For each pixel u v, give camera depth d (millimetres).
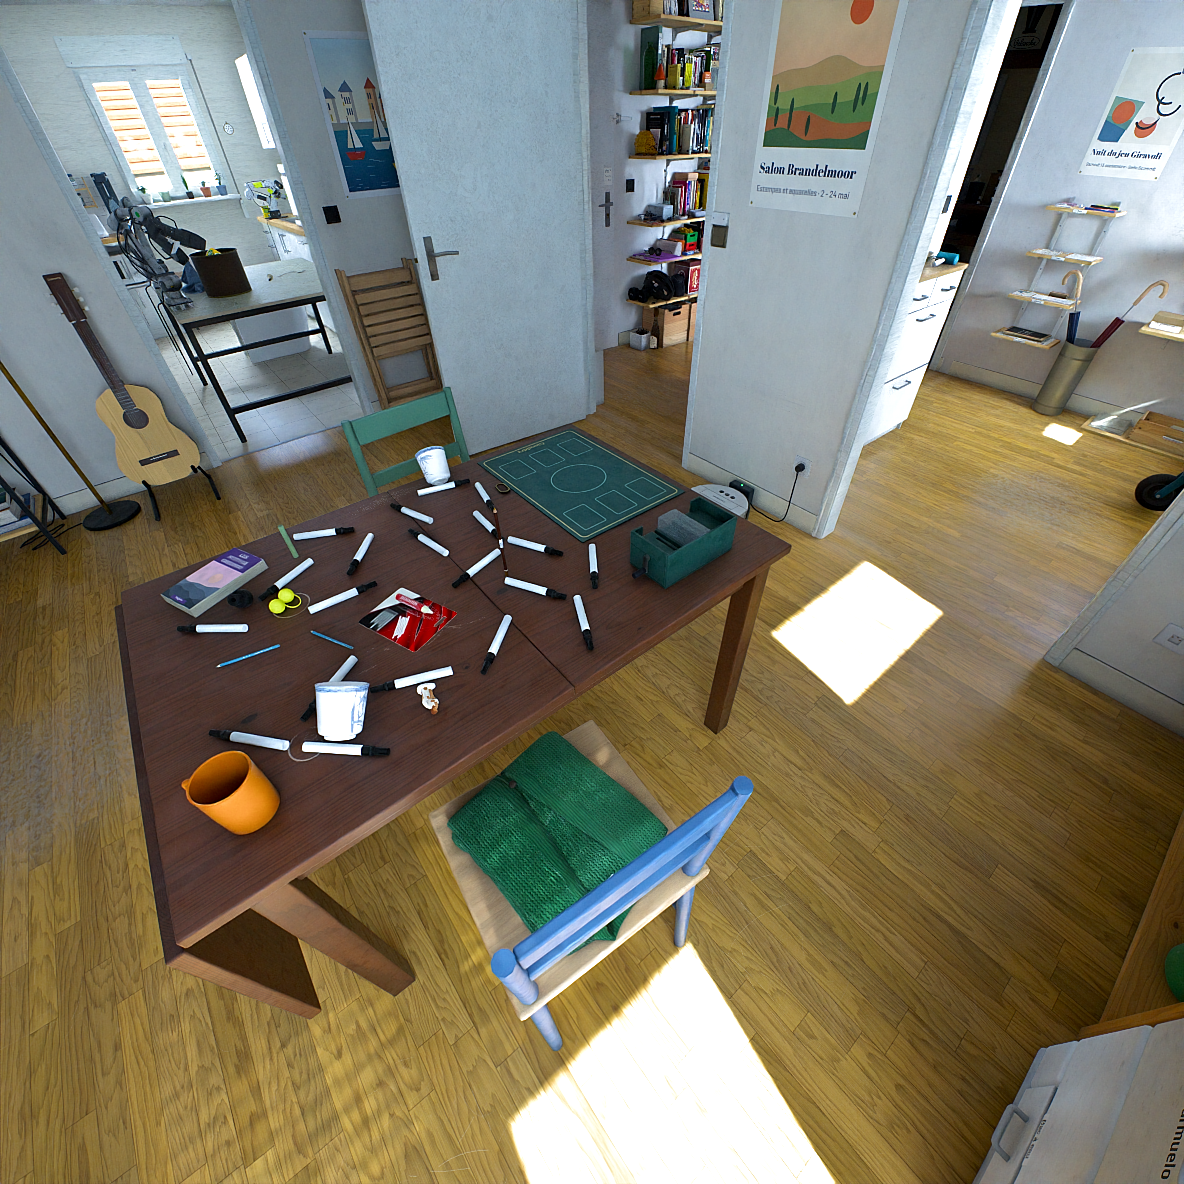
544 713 873
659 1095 1029
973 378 3770
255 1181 938
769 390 2256
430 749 808
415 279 3103
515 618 1016
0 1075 1043
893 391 2826
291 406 3692
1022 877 1311
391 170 2827
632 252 4086
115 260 4633
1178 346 2875
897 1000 1133
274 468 3014
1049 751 1572
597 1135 987
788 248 1912
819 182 1725
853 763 1565
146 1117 1002
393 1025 1122
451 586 1090
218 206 5156
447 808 1027
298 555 1178
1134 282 2902
